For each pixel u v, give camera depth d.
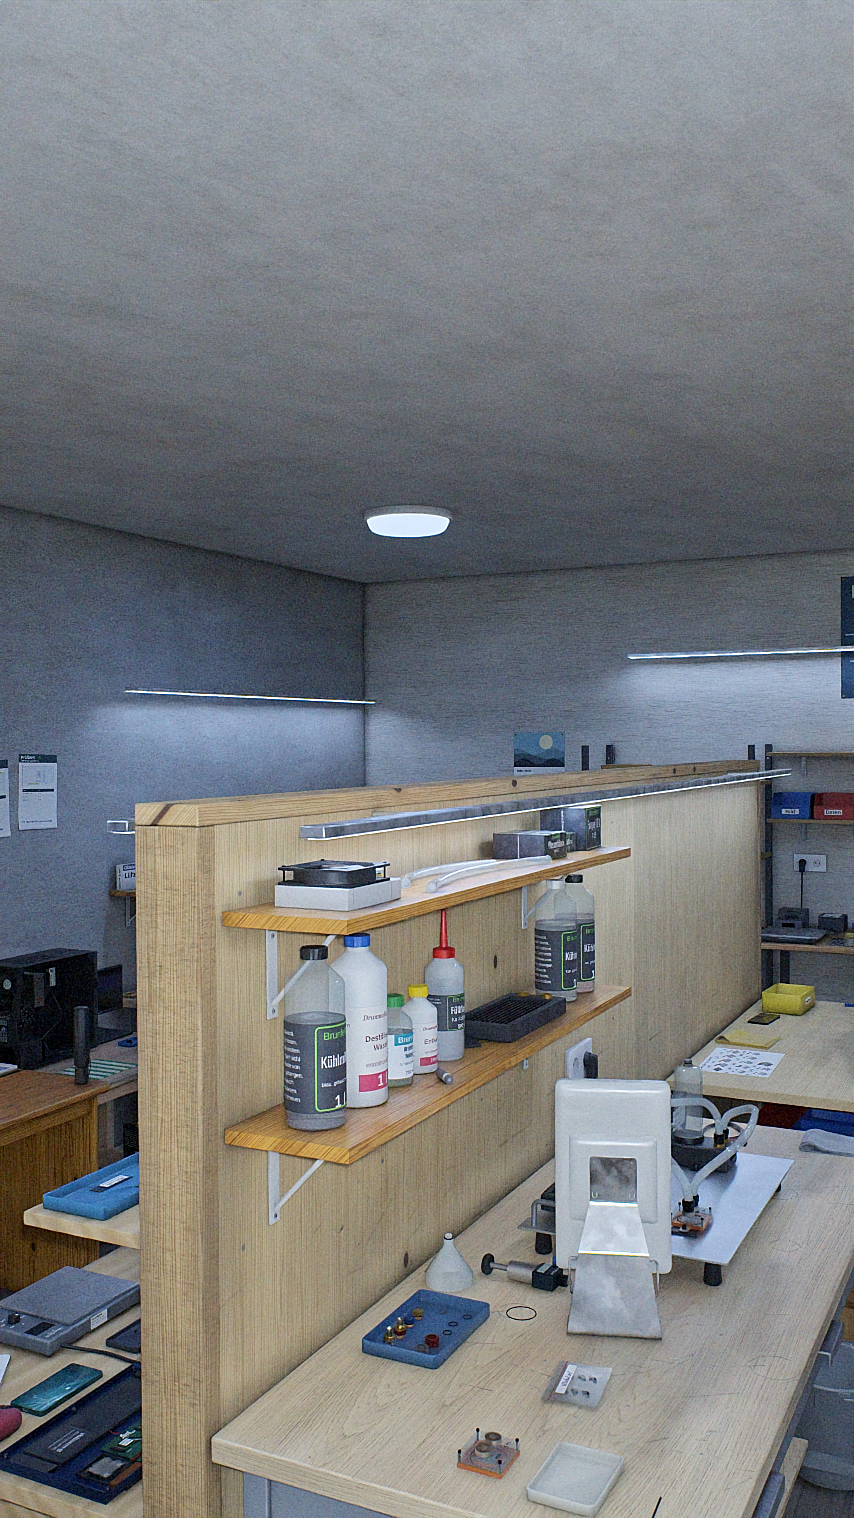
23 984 4.669
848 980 6.245
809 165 2.043
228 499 4.822
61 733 5.199
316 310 2.713
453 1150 2.408
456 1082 1.983
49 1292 2.443
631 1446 1.680
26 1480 1.890
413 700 7.292
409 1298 2.081
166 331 2.843
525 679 6.981
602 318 2.779
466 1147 2.460
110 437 3.827
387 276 2.517
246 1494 1.722
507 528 5.536
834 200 2.177
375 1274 2.138
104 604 5.431
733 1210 2.370
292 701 6.744
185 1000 1.710
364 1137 1.712
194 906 1.701
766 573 6.389
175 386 3.284
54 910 5.163
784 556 6.348
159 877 1.726
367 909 1.761
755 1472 1.618
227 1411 1.762
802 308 2.724
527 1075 2.737
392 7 1.593
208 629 6.087
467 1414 1.763
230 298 2.635
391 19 1.620
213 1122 1.727
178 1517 1.730
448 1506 1.553
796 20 1.629
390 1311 2.082
